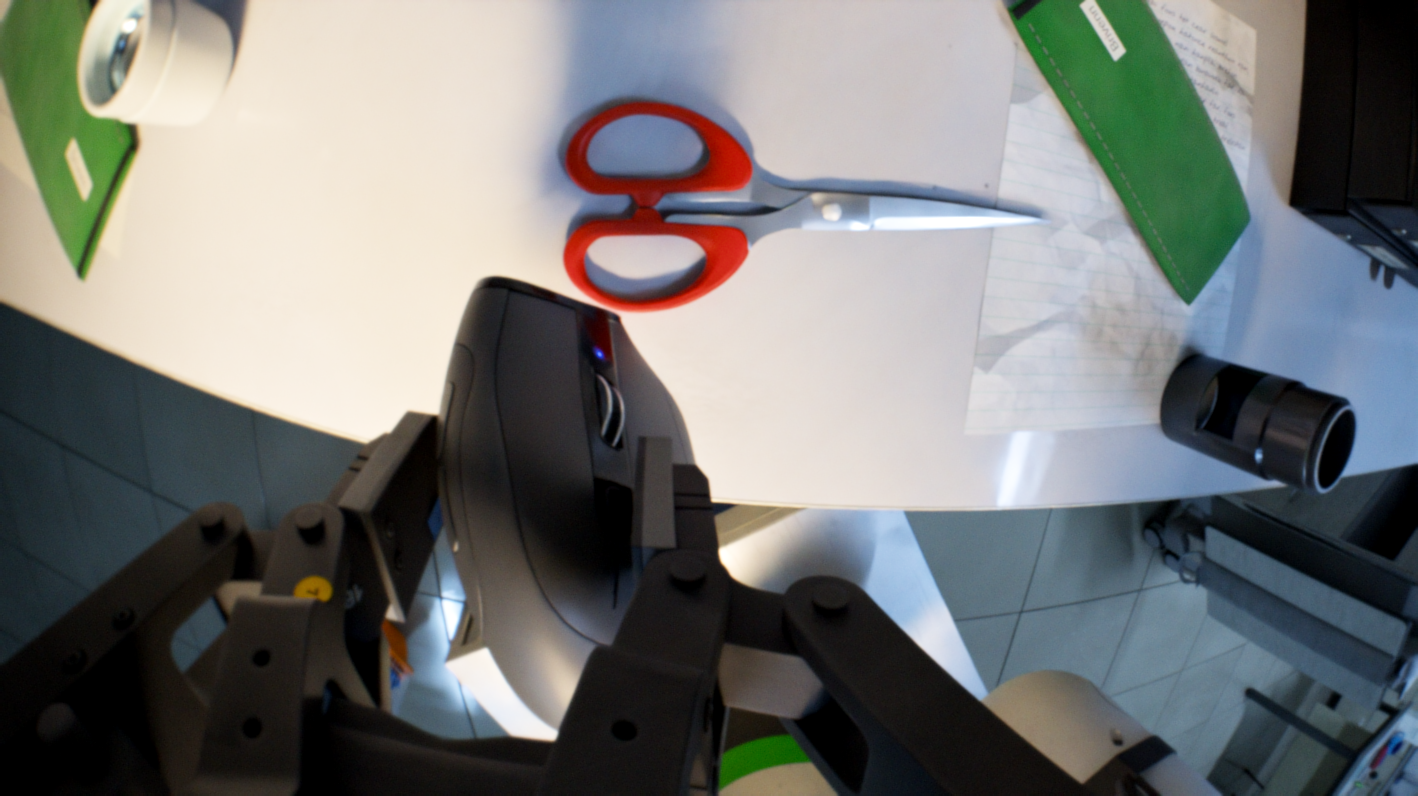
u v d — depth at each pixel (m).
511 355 0.092
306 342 0.120
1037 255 0.256
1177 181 0.280
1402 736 1.774
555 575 0.075
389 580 0.053
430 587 0.742
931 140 0.227
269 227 0.106
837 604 0.069
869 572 0.436
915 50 0.218
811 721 0.069
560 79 0.160
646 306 0.180
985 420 0.256
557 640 0.072
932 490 0.249
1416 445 0.567
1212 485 0.347
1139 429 0.304
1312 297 0.375
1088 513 1.474
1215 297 0.318
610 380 0.120
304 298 0.118
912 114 0.221
